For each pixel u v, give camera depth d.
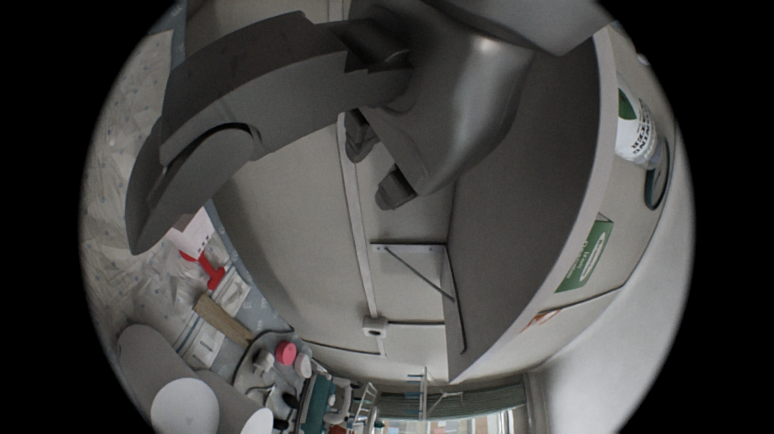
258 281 0.537
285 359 0.322
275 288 0.539
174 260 0.131
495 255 0.139
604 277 0.365
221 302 0.208
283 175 0.312
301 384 0.387
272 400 0.253
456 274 0.266
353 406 1.084
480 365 0.152
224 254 0.228
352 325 0.597
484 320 0.145
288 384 0.331
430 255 0.377
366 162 0.287
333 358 0.917
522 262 0.097
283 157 0.292
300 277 0.476
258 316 0.295
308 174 0.307
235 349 0.212
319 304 0.544
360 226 0.342
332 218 0.354
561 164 0.059
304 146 0.279
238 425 0.071
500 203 0.131
